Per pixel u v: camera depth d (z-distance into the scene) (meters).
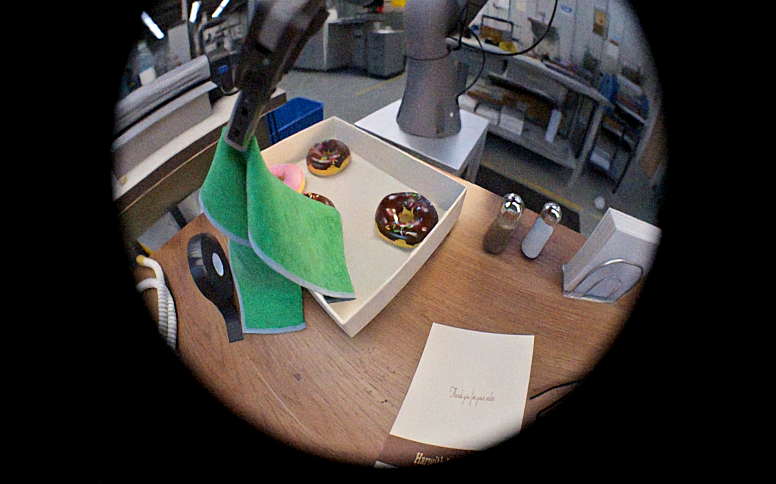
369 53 3.405
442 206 0.336
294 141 0.396
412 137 0.673
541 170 1.671
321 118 1.052
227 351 0.124
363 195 0.357
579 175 1.604
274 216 0.140
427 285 0.237
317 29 0.109
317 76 3.785
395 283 0.203
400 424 0.098
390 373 0.148
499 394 0.109
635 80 1.822
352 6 5.227
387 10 4.872
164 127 0.240
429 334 0.184
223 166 0.125
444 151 0.618
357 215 0.322
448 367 0.149
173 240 0.215
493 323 0.185
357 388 0.131
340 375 0.141
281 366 0.135
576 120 1.530
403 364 0.156
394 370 0.151
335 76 3.720
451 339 0.176
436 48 0.554
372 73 3.617
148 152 0.212
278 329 0.168
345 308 0.207
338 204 0.338
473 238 0.292
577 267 0.180
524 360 0.134
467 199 0.356
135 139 0.177
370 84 3.293
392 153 0.370
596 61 2.308
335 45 3.905
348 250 0.272
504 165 1.723
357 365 0.153
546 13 2.731
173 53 6.179
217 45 7.401
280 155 0.380
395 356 0.164
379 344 0.176
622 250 0.120
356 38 3.758
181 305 0.139
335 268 0.217
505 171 1.656
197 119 0.314
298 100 1.153
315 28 0.108
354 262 0.258
